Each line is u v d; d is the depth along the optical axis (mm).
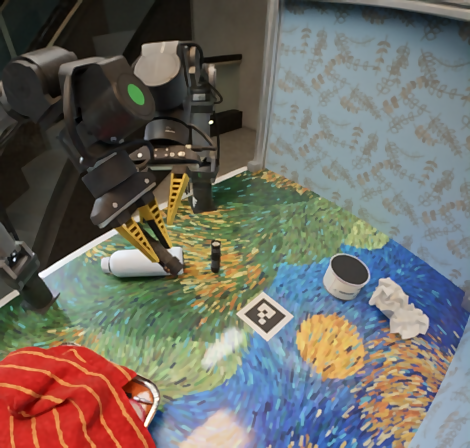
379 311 618
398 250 734
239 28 2337
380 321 602
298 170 902
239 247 758
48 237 1556
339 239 764
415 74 431
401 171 613
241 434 494
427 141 508
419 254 709
